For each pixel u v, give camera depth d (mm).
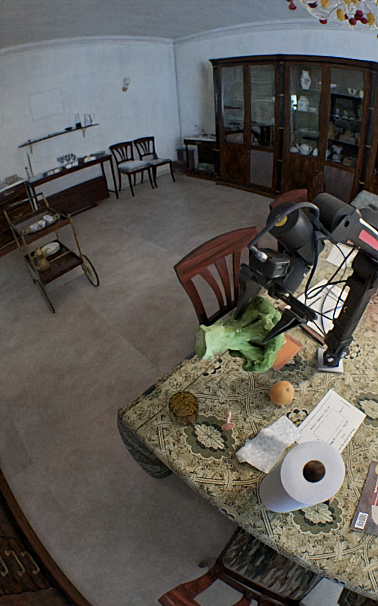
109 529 928
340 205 370
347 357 800
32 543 732
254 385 764
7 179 2962
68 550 802
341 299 984
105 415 1461
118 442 1327
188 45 3572
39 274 2148
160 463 970
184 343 1877
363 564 298
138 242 3037
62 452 1256
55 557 754
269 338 438
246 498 507
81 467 1195
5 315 2198
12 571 458
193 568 773
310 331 891
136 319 2085
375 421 606
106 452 1276
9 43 1829
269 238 2946
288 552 380
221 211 3580
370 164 2560
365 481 478
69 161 3727
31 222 2103
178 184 4667
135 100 3957
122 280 2491
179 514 1007
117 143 4146
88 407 1501
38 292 2441
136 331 1988
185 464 589
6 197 2871
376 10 1181
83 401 1534
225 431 659
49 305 2176
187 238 3030
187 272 1072
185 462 593
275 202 1499
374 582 242
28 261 2295
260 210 3570
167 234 3137
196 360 847
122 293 2343
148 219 3518
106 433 1369
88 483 1124
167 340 1906
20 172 3210
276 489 388
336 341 682
